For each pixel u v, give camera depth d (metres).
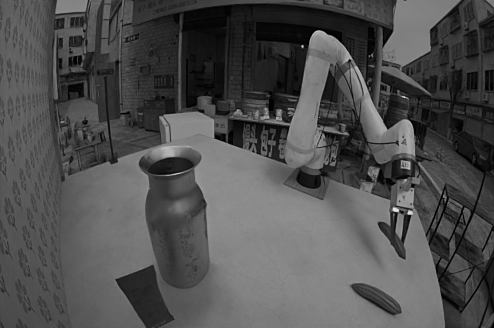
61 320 0.138
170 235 0.333
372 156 3.917
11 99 0.131
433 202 1.850
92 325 0.208
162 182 0.324
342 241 0.556
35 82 0.315
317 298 0.375
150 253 0.473
